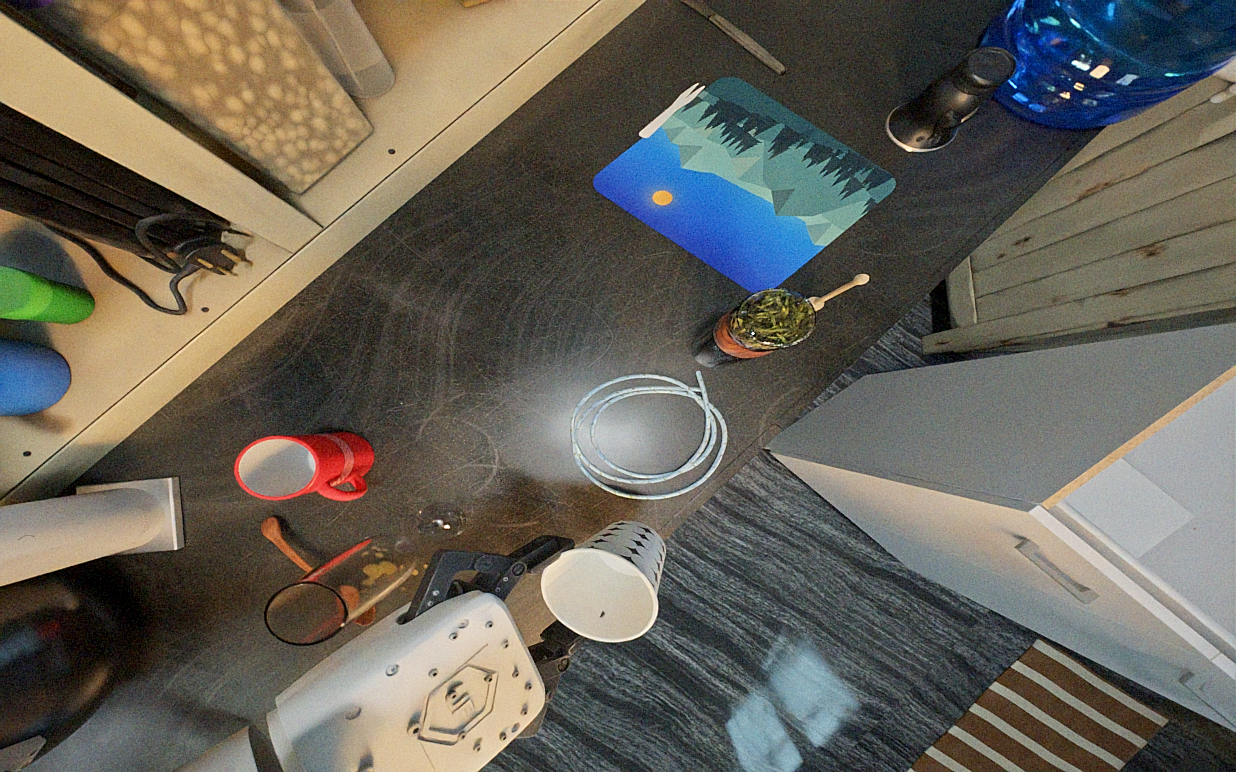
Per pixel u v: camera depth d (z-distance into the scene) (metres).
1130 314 0.799
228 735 0.448
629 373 0.479
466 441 0.473
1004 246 1.039
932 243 0.492
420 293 0.485
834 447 0.947
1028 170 0.499
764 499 1.277
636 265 0.489
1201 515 0.818
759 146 0.499
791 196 0.494
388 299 0.485
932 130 0.476
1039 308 0.961
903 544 0.983
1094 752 1.221
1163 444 0.747
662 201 0.493
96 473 0.468
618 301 0.486
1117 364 0.611
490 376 0.478
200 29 0.287
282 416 0.474
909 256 0.491
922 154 0.500
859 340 0.483
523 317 0.484
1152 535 0.826
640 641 1.244
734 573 1.260
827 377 0.480
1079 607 0.585
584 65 0.507
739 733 1.226
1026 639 1.249
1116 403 0.541
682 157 0.498
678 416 0.476
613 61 0.508
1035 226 0.964
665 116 0.499
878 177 0.497
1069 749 1.223
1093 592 0.514
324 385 0.477
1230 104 0.664
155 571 0.461
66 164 0.305
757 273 0.487
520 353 0.480
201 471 0.469
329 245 0.463
